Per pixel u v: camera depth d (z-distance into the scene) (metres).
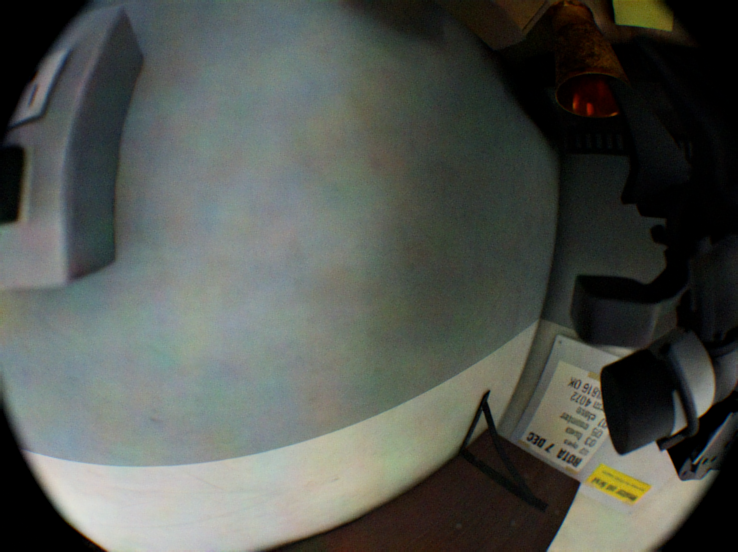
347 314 0.160
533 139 0.294
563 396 0.407
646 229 0.257
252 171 0.105
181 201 0.087
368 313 0.171
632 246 0.290
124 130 0.056
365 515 0.261
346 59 0.113
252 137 0.100
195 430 0.107
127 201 0.069
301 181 0.122
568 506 0.196
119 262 0.072
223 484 0.122
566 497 0.218
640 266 0.276
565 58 0.101
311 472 0.175
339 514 0.227
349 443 0.194
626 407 0.059
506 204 0.261
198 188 0.091
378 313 0.176
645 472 0.149
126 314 0.077
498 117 0.222
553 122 0.278
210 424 0.114
